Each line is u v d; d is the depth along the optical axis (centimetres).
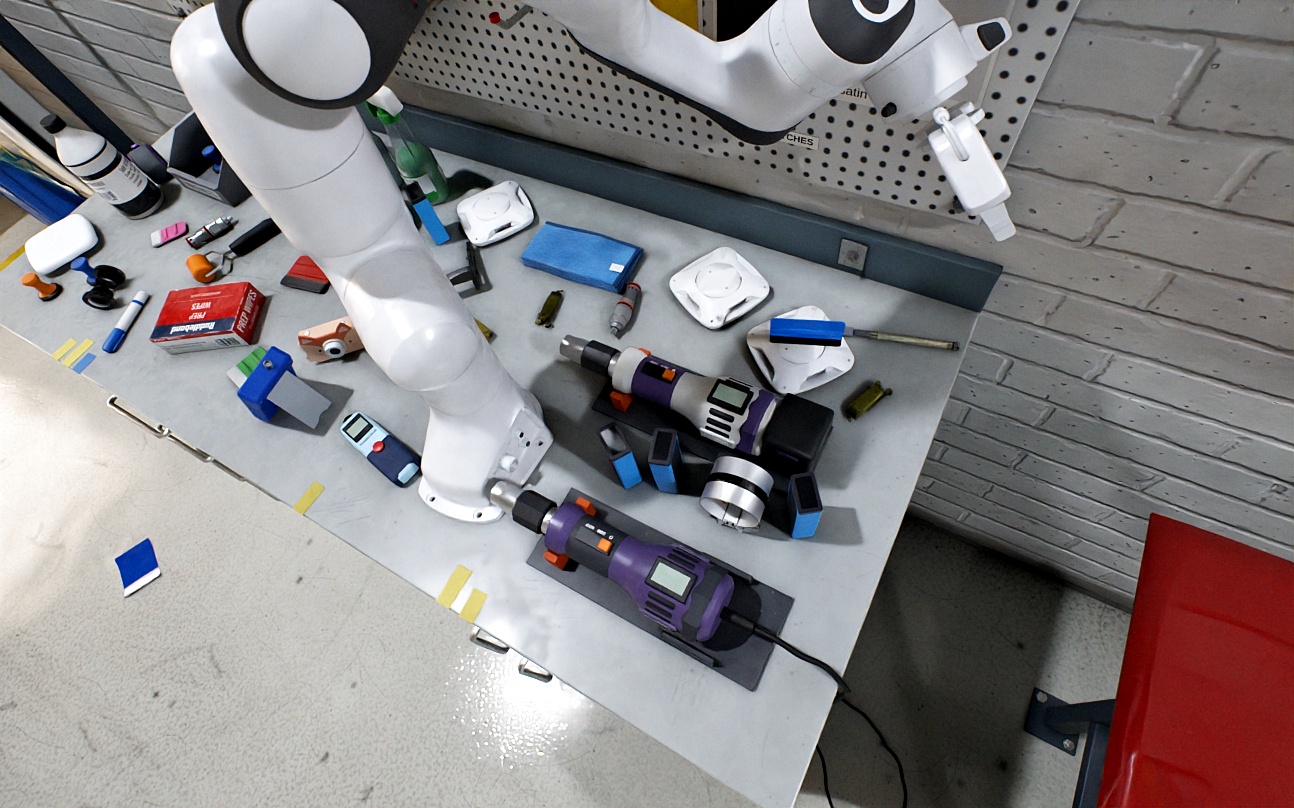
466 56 106.0
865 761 145.4
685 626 72.8
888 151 81.0
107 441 225.5
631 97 95.3
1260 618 78.0
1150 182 69.8
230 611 187.1
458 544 90.1
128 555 201.0
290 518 199.0
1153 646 79.5
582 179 117.1
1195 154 65.5
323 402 104.4
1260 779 70.4
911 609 159.3
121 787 168.1
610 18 46.3
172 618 188.9
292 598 186.0
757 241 107.1
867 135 80.6
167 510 207.6
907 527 169.0
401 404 103.3
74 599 197.0
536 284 111.2
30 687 185.5
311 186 50.8
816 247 101.2
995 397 112.7
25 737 178.6
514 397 89.0
